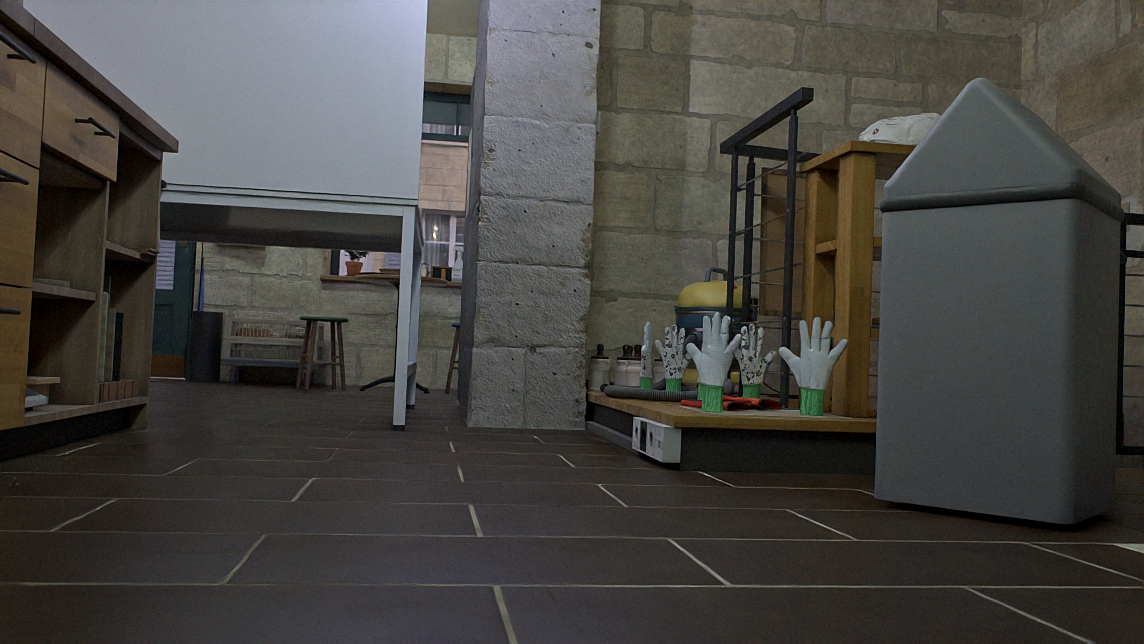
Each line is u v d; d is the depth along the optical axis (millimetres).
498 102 3581
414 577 1156
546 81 3612
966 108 1835
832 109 4441
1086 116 4126
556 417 3575
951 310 1833
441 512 1629
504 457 2533
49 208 2437
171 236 4322
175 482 1847
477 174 3744
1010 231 1769
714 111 4349
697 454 2409
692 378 3693
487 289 3555
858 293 2628
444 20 6716
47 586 1045
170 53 3135
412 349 4457
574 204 3621
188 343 6677
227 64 3159
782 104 3006
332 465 2211
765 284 3655
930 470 1844
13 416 1911
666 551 1376
